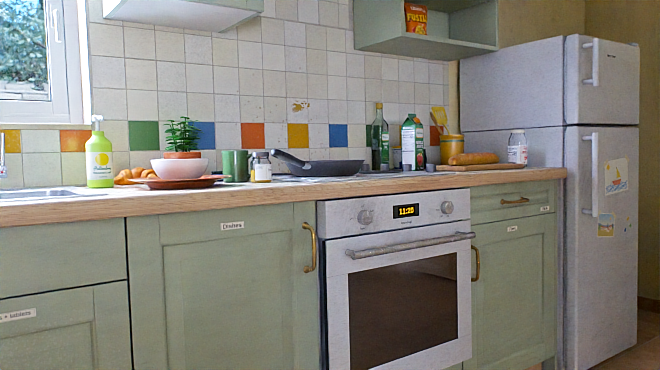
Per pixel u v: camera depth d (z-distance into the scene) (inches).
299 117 79.86
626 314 92.77
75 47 65.67
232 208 49.34
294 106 79.26
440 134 98.68
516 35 112.17
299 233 53.90
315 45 81.16
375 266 58.07
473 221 70.44
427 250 62.94
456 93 101.40
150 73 66.37
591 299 85.26
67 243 41.04
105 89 63.26
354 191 56.02
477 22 92.43
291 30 78.49
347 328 56.00
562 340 85.15
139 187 55.37
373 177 60.15
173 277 46.39
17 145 58.04
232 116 73.28
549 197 81.20
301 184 52.61
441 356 65.09
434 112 96.54
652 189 117.80
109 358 43.21
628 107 90.54
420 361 62.88
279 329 52.92
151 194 43.64
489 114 94.18
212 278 48.42
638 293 121.57
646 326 109.78
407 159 81.98
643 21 117.34
